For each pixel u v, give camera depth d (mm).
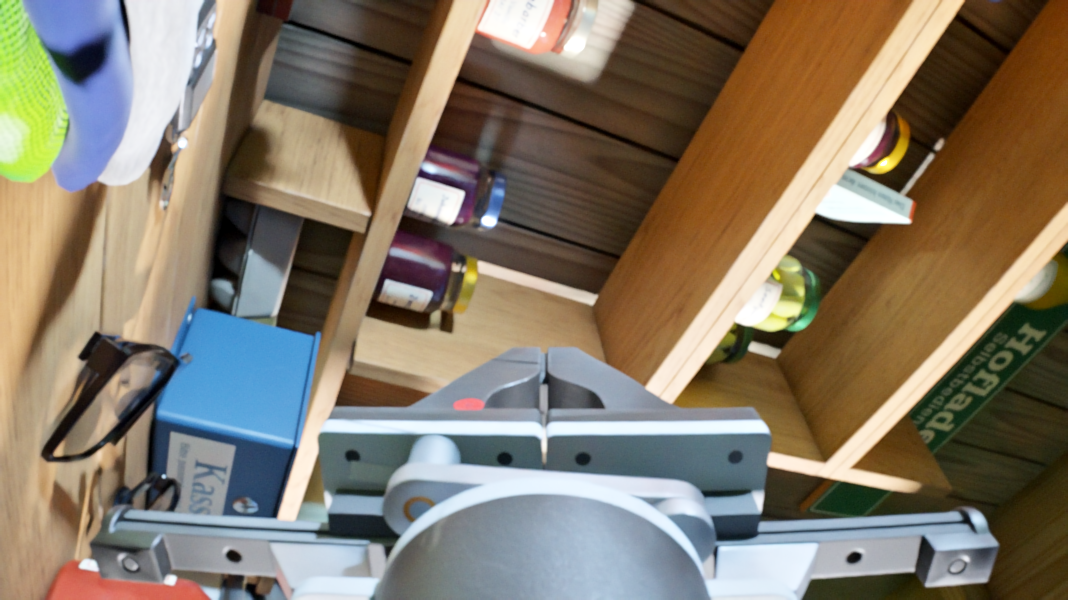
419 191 655
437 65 518
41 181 182
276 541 128
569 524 97
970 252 726
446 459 125
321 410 743
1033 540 1426
